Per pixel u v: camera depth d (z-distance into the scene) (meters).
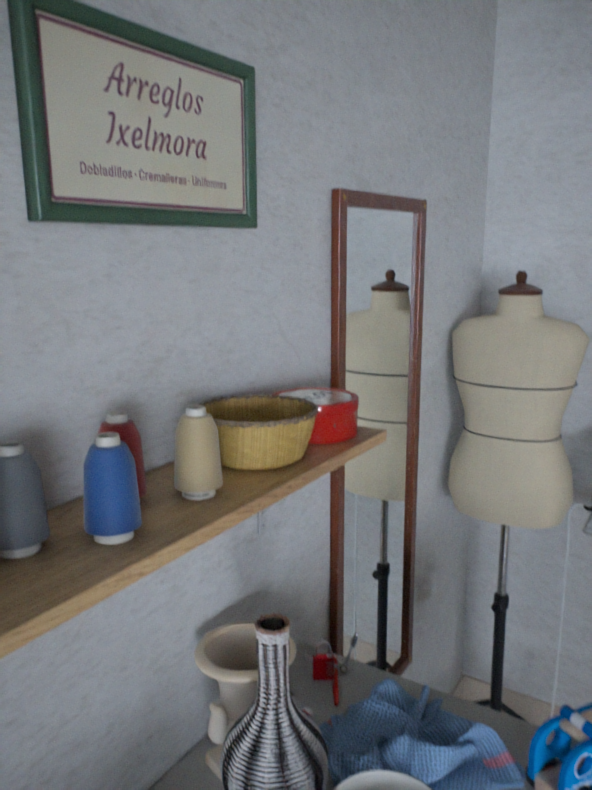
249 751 0.883
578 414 2.119
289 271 1.240
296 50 1.185
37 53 0.744
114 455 0.718
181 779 1.077
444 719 1.202
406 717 1.141
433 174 1.763
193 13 0.963
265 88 1.122
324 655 1.313
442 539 2.146
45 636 0.860
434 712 1.187
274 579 1.312
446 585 2.230
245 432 0.934
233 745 0.901
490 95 2.069
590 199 1.993
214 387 1.092
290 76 1.178
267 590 1.295
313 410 0.992
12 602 0.618
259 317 1.176
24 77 0.734
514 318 1.816
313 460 1.018
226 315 1.098
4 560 0.701
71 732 0.915
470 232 2.056
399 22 1.505
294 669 1.348
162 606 1.042
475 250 2.114
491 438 1.865
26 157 0.756
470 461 1.907
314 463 1.003
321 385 1.386
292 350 1.278
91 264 0.857
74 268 0.835
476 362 1.832
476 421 1.890
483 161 2.084
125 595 0.972
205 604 1.134
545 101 2.010
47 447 0.830
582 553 2.191
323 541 1.467
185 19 0.951
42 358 0.810
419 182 1.693
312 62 1.231
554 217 2.052
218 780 1.074
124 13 0.861
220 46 1.018
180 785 1.065
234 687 1.024
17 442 0.710
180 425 0.849
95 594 0.648
